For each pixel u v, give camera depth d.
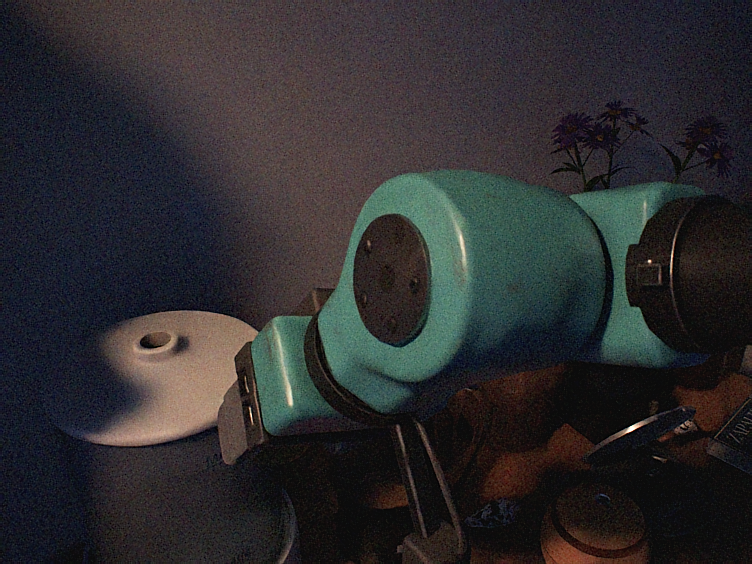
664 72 1.146
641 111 1.143
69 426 0.456
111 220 0.623
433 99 0.828
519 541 0.716
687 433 0.845
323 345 0.316
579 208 0.287
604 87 1.050
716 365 0.921
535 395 0.782
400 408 0.308
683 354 0.282
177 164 0.645
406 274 0.257
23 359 0.617
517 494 0.774
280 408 0.321
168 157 0.637
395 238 0.261
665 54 1.128
